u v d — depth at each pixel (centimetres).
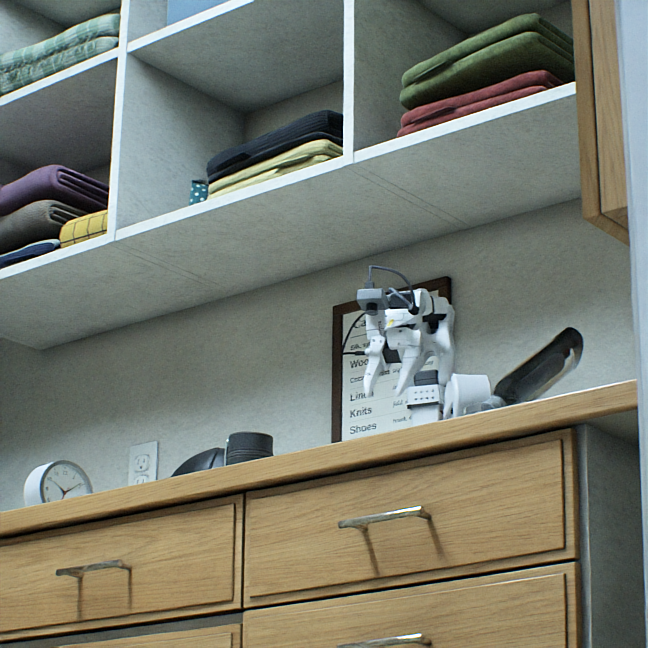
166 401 332.5
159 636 244.1
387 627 220.2
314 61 320.2
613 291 277.8
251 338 323.3
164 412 332.1
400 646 218.2
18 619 262.2
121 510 252.9
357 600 224.7
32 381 358.0
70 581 257.4
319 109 328.4
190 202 312.1
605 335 276.5
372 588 223.9
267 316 322.4
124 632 250.5
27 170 363.7
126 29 318.9
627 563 213.7
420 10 300.1
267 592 233.7
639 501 219.1
